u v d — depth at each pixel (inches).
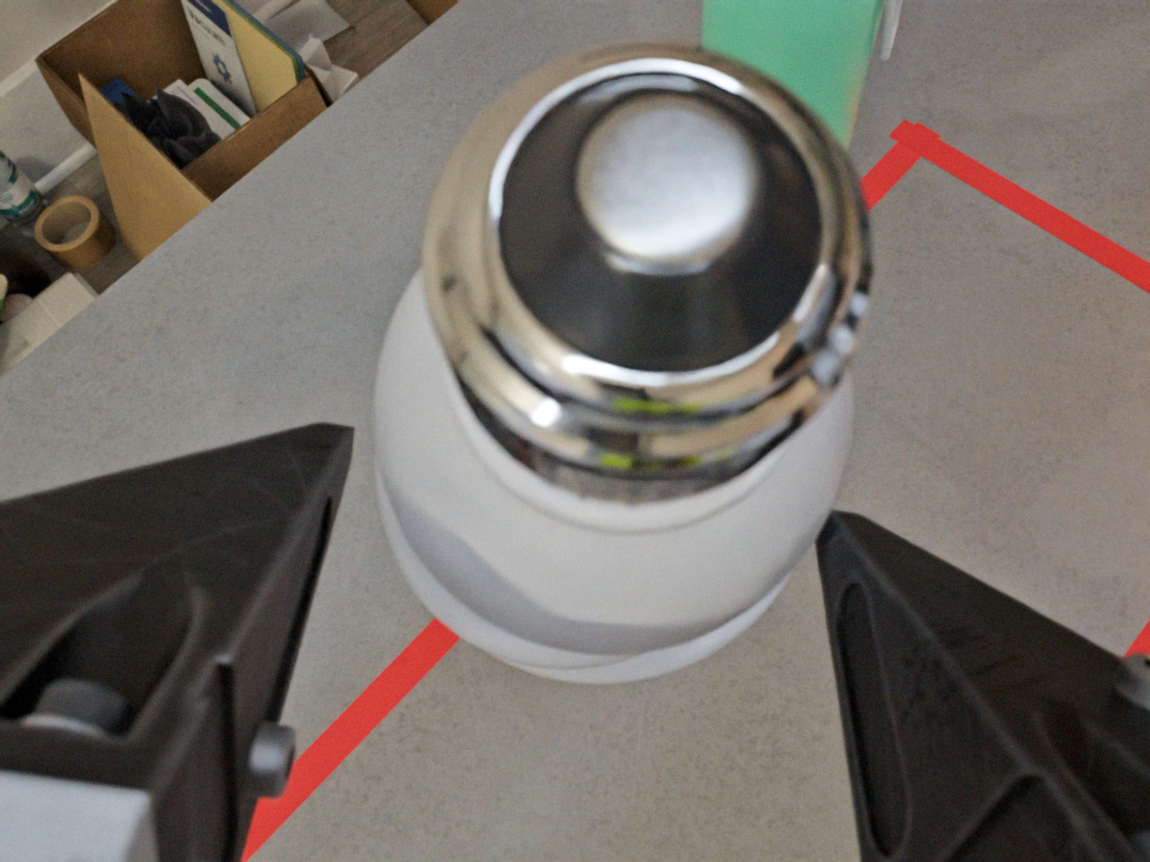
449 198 2.08
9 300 52.76
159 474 3.48
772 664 15.68
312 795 15.46
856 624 4.18
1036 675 3.36
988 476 16.64
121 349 19.28
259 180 20.74
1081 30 20.48
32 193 55.39
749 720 15.35
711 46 15.57
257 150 49.63
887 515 16.52
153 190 47.64
